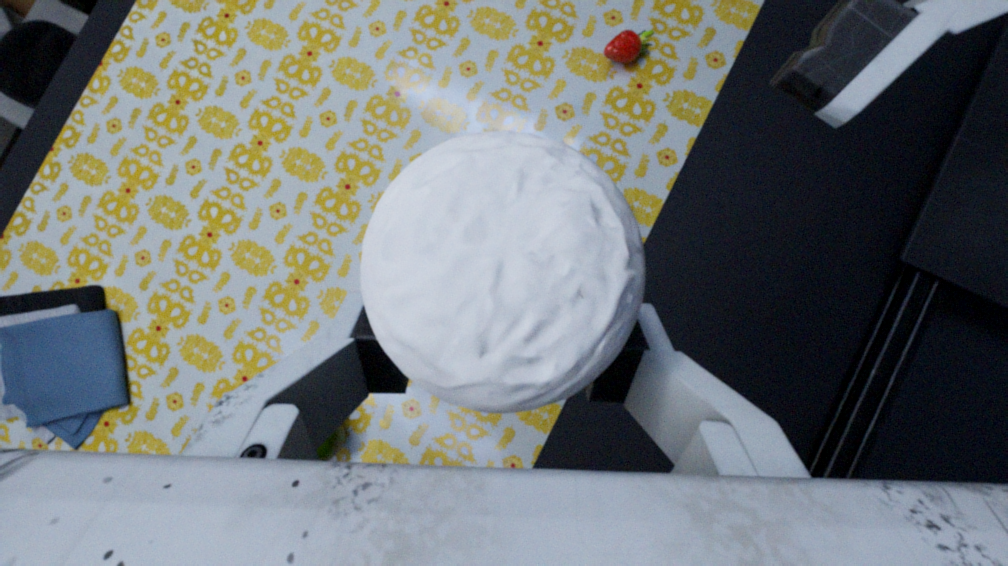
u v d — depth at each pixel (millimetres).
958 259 376
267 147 479
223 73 492
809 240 422
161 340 468
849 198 423
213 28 499
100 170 494
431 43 474
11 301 476
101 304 471
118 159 493
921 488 50
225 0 501
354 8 486
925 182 418
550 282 53
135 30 507
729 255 427
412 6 481
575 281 53
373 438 439
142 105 497
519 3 470
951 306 406
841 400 397
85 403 451
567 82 457
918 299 381
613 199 57
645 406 84
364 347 81
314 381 72
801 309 417
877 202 420
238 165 480
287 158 476
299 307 458
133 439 460
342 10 487
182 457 50
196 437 59
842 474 377
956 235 378
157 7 508
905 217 417
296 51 487
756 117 438
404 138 467
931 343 404
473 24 472
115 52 507
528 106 458
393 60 476
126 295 476
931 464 395
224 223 475
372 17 483
